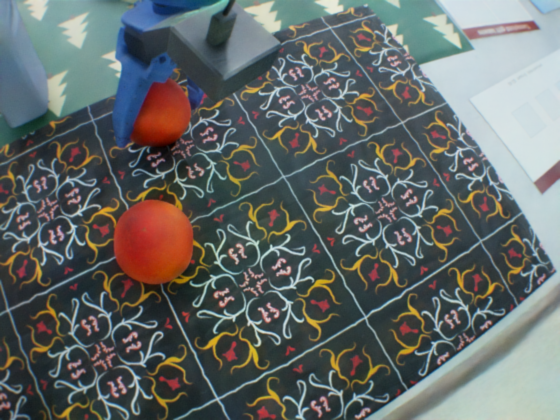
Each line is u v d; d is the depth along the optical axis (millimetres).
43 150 353
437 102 407
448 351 326
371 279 341
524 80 434
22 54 301
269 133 377
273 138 376
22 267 317
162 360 306
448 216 366
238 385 305
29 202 335
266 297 329
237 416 297
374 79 408
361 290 337
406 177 375
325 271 340
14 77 306
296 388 308
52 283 315
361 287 338
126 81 293
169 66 285
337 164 373
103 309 313
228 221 346
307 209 356
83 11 412
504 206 375
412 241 355
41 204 336
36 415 279
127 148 360
